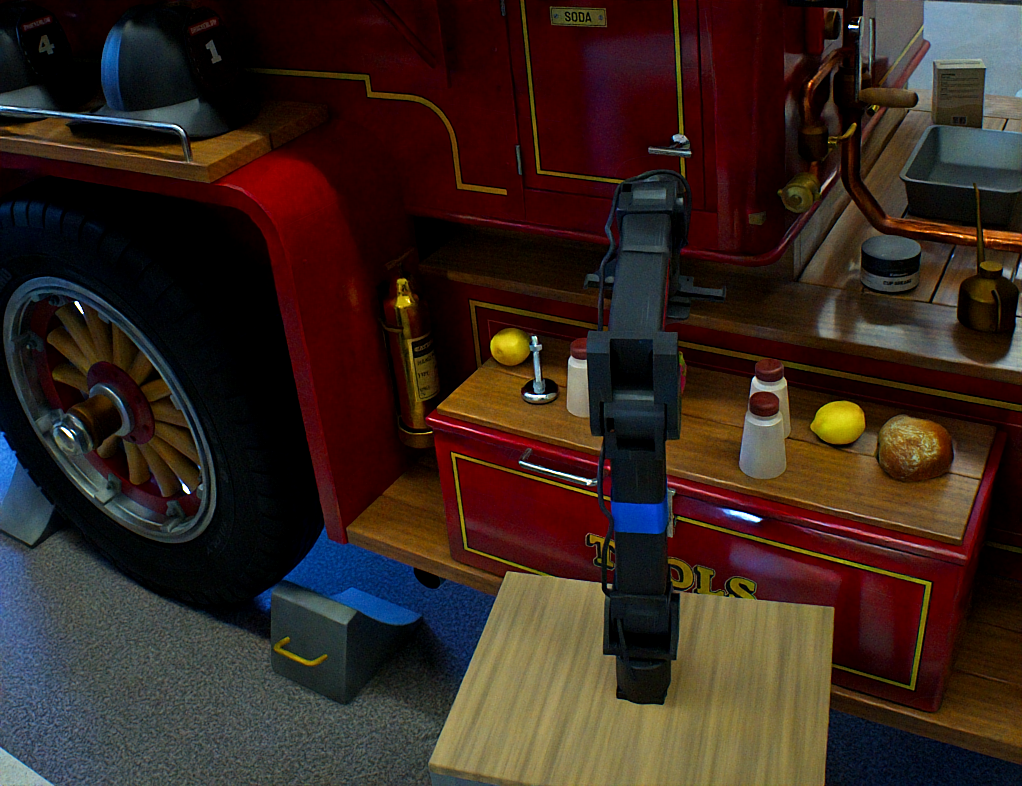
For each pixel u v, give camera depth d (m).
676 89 1.529
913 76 5.184
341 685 2.133
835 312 1.611
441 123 1.799
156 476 2.433
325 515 1.900
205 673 2.274
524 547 1.660
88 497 2.542
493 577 1.726
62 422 2.252
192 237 2.087
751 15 1.441
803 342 1.575
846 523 1.309
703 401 1.577
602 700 1.183
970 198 1.785
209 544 2.285
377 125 1.881
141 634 2.408
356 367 1.864
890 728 1.881
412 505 1.930
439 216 1.867
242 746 2.076
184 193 1.768
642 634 1.181
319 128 1.890
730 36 1.455
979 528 1.262
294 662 2.204
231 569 2.259
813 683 1.153
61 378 2.511
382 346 1.918
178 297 2.003
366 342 1.878
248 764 2.032
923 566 1.260
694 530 1.450
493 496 1.654
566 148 1.677
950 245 1.748
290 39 1.919
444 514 1.891
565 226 1.736
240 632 2.380
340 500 1.875
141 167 1.790
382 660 2.230
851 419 1.400
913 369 1.500
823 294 1.666
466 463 1.660
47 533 2.772
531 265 1.901
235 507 2.148
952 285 1.630
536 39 1.631
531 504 1.613
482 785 1.124
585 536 1.574
